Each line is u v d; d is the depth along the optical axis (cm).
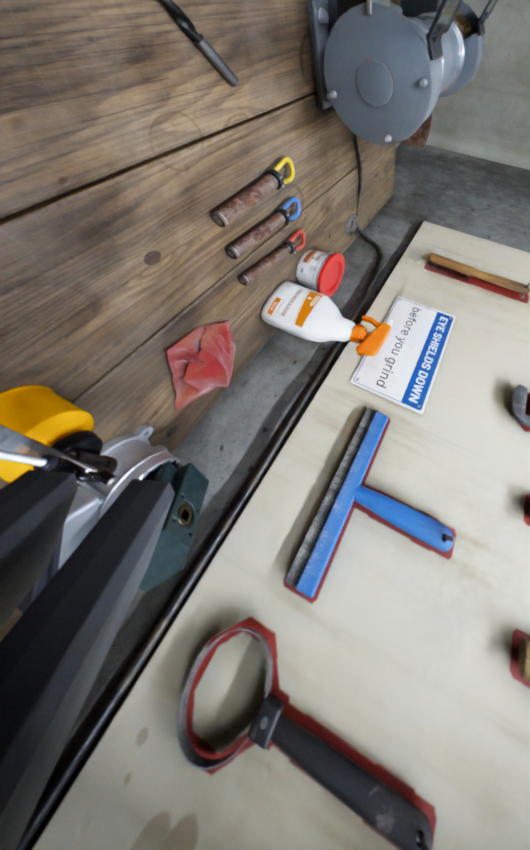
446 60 53.2
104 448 39.6
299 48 49.6
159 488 6.5
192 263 43.8
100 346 35.8
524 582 43.4
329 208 75.4
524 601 42.1
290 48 47.9
